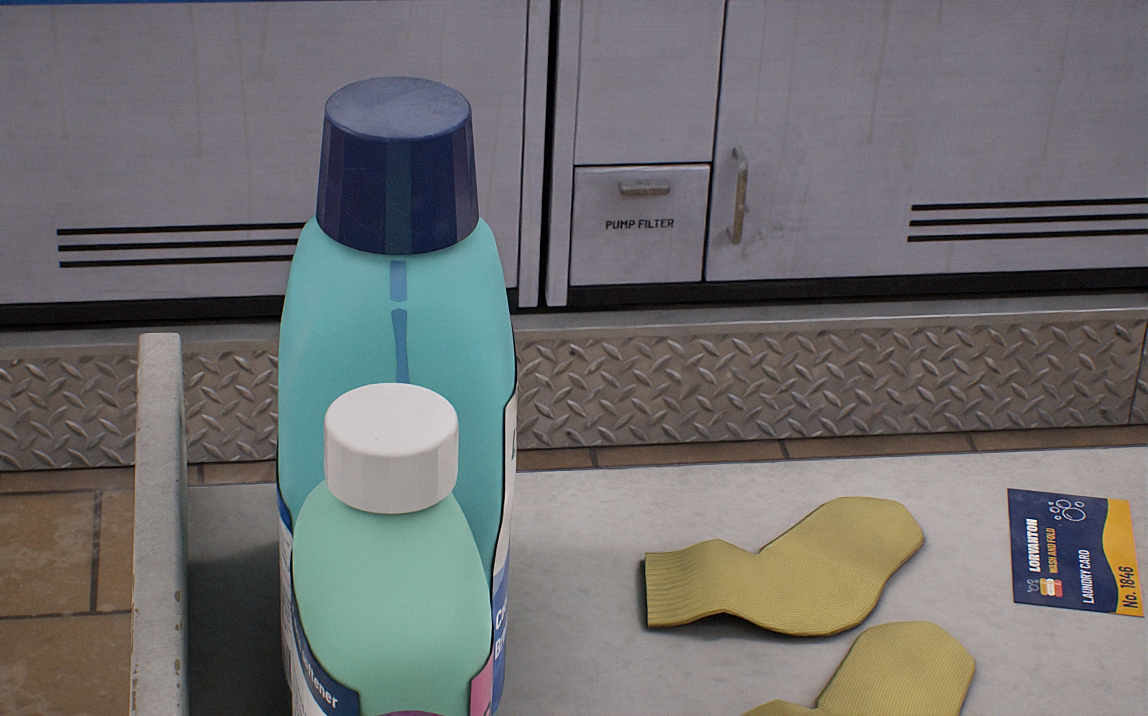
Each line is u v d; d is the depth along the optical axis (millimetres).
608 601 1020
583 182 2417
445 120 826
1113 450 1134
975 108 2432
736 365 2530
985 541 1068
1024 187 2487
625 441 2561
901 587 1036
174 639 860
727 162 2427
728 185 2440
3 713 2166
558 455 2548
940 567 1050
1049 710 971
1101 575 1048
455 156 825
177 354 1023
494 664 919
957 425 2607
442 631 711
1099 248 2538
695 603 1005
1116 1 2391
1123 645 1009
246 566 1031
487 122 2369
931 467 1115
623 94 2375
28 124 2307
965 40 2391
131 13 2263
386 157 815
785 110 2405
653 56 2358
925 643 994
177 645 858
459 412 843
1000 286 2548
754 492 1093
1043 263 2538
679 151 2415
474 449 853
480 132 2373
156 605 876
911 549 1052
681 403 2545
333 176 829
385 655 707
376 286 831
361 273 834
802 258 2496
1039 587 1039
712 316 2509
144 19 2267
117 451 2485
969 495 1097
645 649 993
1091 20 2398
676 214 2450
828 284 2519
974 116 2437
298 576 743
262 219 2391
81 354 2418
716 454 2562
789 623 1003
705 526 1069
